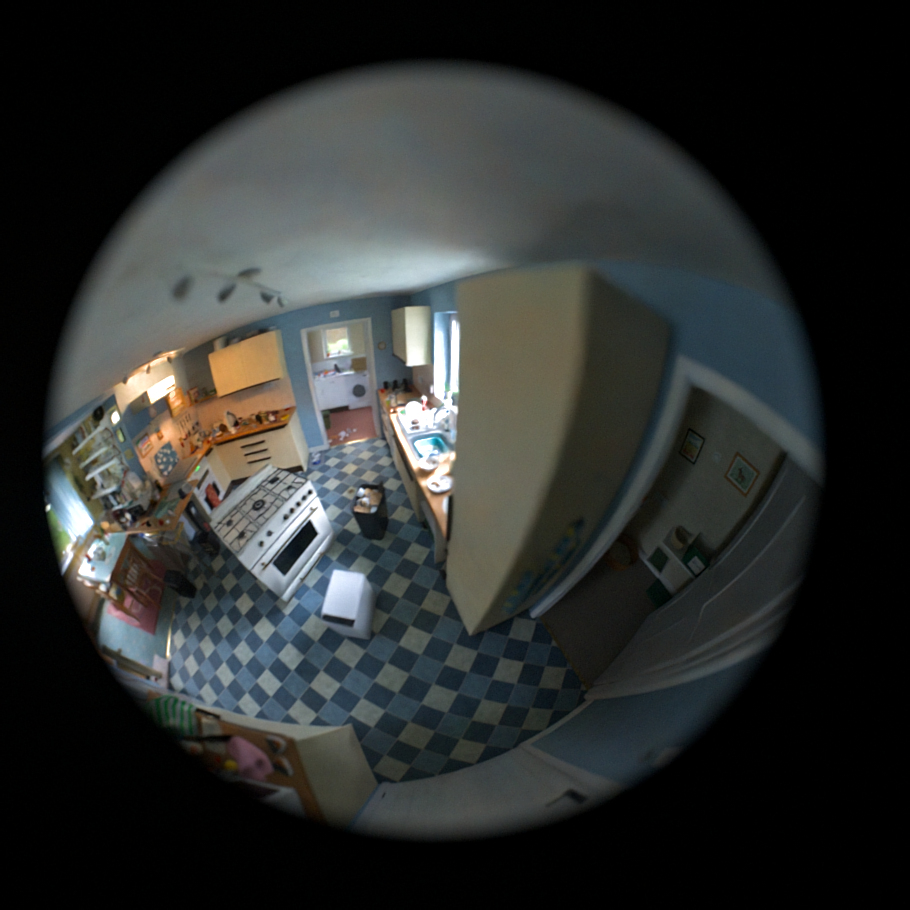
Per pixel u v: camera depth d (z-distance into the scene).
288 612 1.453
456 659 1.257
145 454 1.116
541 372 0.412
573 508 0.614
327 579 1.833
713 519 0.862
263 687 0.721
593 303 0.266
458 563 1.235
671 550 1.147
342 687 0.965
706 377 0.310
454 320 2.271
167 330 0.560
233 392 2.393
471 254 0.884
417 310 2.324
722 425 0.771
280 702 0.662
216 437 2.379
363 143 0.097
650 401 0.518
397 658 1.259
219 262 0.318
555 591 1.222
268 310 1.766
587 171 0.102
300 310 2.506
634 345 0.354
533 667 1.106
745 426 0.518
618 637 1.087
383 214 0.412
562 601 1.580
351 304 2.753
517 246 0.672
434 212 0.423
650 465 0.603
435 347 2.525
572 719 0.534
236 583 1.535
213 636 0.905
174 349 1.171
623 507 0.744
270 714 0.513
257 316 1.893
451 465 1.738
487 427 0.668
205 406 2.462
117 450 0.720
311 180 0.164
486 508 0.774
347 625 1.146
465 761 0.431
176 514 1.140
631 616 1.210
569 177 0.142
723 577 0.373
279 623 1.331
